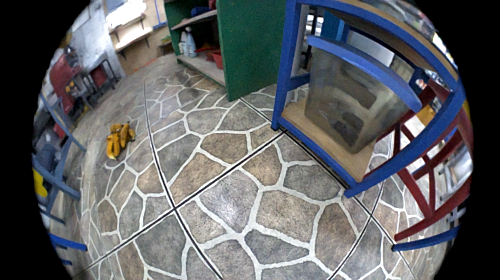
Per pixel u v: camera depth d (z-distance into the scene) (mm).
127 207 290
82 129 583
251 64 480
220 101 574
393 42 117
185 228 284
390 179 344
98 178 329
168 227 279
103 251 159
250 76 527
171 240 259
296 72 368
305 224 294
